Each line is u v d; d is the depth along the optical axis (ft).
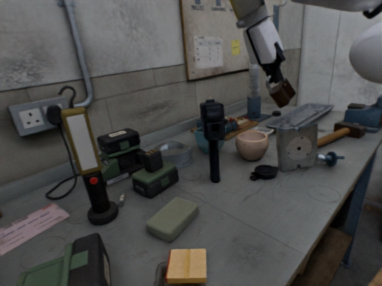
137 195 2.075
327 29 5.341
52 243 1.608
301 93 6.265
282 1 4.815
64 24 2.243
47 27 2.154
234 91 4.356
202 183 2.163
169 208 1.713
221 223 1.645
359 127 2.730
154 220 1.604
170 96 3.342
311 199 1.794
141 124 3.111
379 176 5.546
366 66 0.958
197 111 3.792
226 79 4.118
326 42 5.443
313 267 3.633
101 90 2.639
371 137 2.761
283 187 1.980
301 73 6.092
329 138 2.638
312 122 3.427
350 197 5.020
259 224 1.600
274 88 2.319
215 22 3.543
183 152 2.467
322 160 2.170
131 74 2.849
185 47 3.273
